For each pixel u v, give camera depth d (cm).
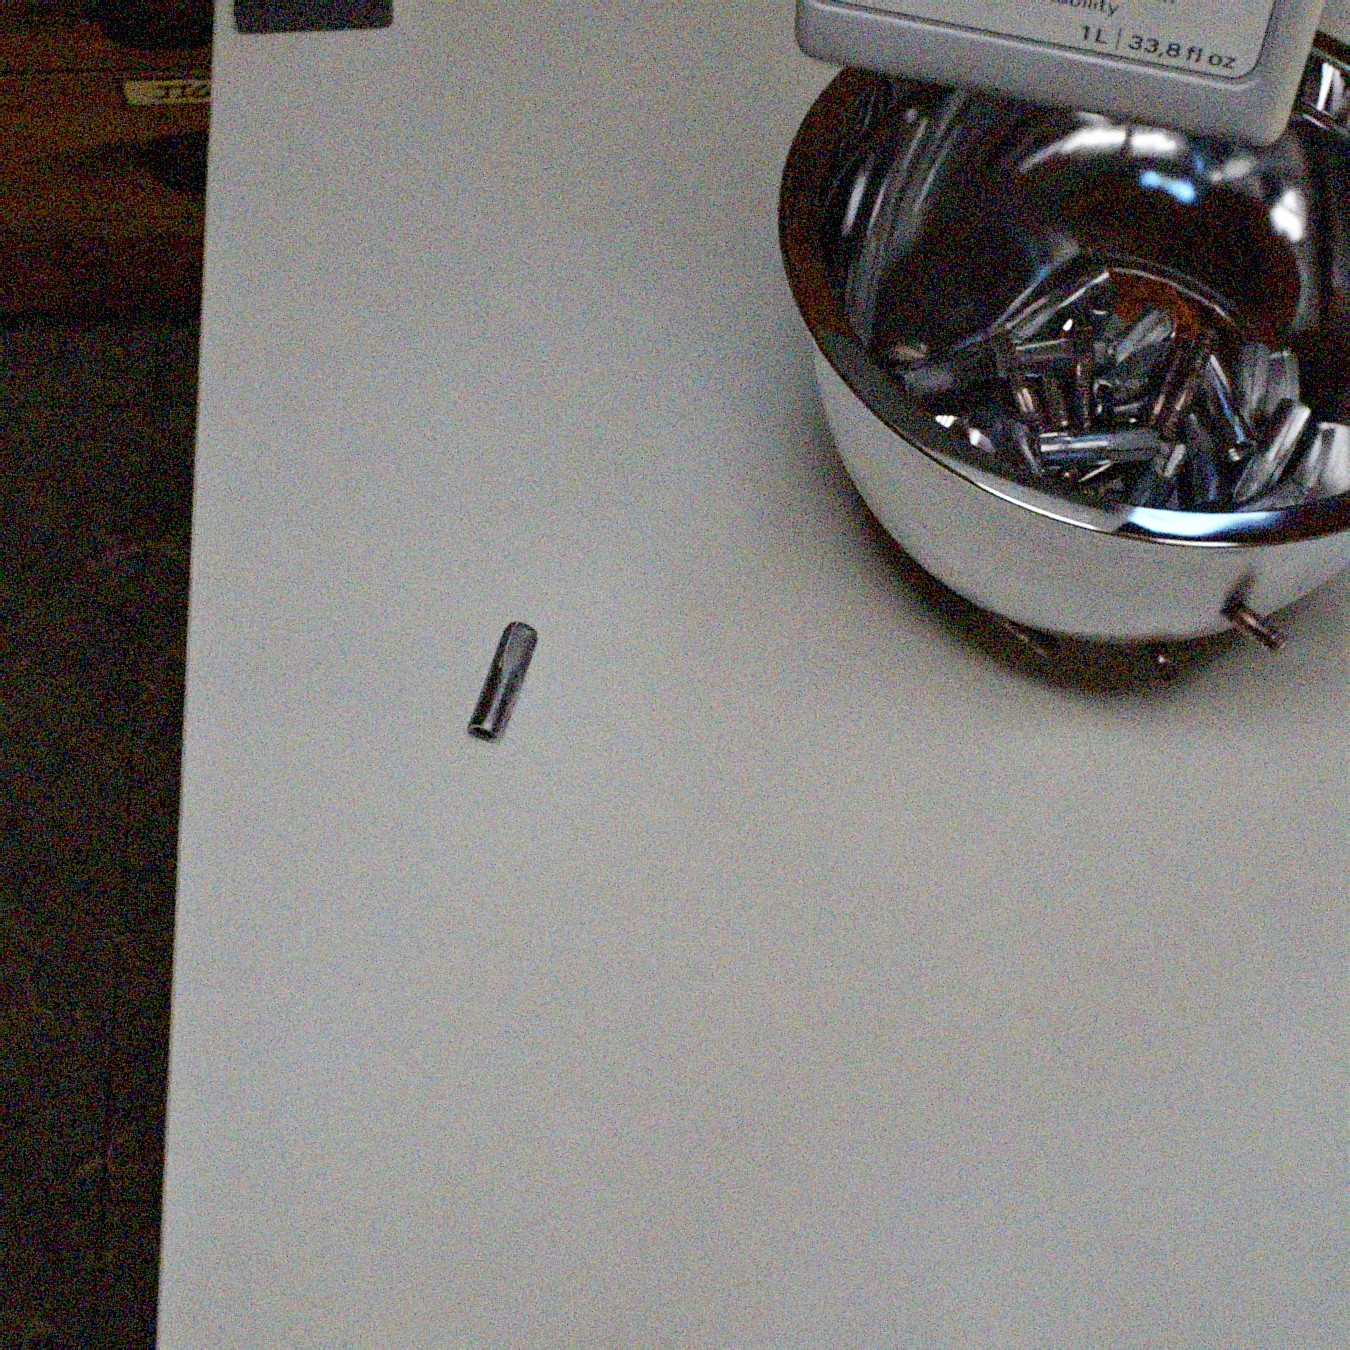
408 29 102.8
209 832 89.3
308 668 91.7
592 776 89.8
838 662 91.4
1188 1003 86.2
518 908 88.0
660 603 92.5
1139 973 86.6
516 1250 83.3
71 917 182.5
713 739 90.3
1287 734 90.0
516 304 97.6
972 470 77.1
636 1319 82.4
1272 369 94.3
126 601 192.3
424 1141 84.8
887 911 87.7
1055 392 94.0
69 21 163.4
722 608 92.3
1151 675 91.0
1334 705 90.4
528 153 100.3
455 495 94.4
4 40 164.9
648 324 97.1
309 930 87.8
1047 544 79.6
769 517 93.8
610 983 86.8
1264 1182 83.7
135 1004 179.8
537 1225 83.6
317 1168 84.5
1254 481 91.4
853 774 89.7
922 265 93.9
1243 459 93.4
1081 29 69.9
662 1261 83.1
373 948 87.5
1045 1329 82.0
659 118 100.9
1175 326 95.8
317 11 101.8
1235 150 92.4
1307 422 92.3
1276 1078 85.1
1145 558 79.1
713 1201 83.8
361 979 87.1
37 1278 172.3
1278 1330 81.9
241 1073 85.8
